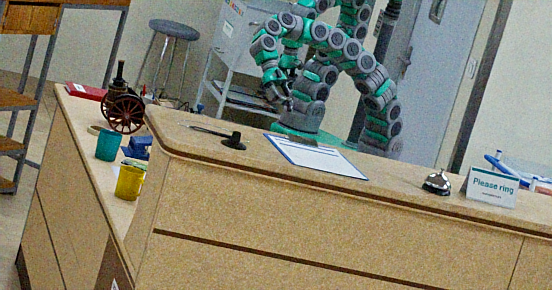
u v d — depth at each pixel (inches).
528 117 290.41
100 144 217.19
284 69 253.12
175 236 170.16
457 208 175.74
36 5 296.25
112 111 235.58
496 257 179.18
